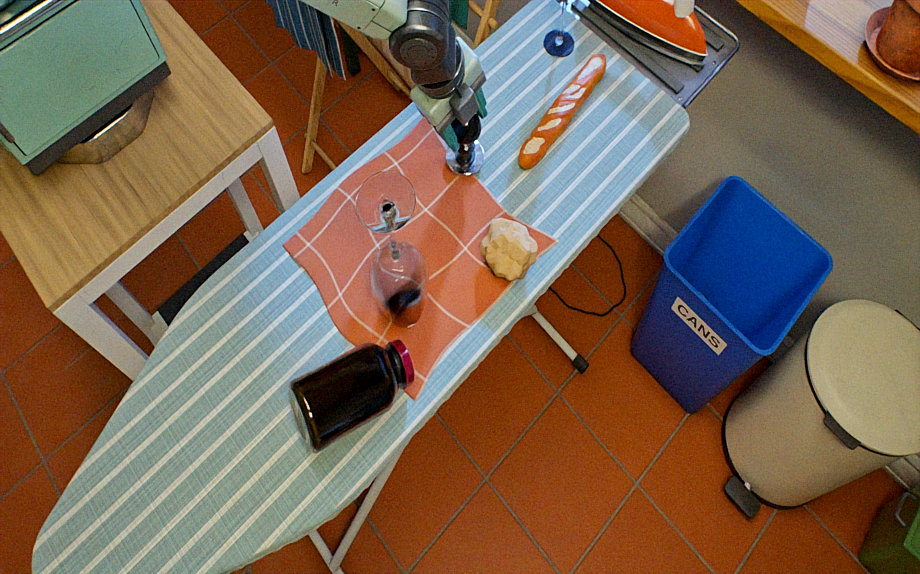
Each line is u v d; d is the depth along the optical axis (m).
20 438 1.697
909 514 1.417
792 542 1.571
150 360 0.835
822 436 1.263
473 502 1.618
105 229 0.910
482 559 1.560
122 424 0.799
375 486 1.395
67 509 0.756
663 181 1.752
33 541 1.586
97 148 0.936
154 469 0.775
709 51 1.080
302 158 2.083
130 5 0.848
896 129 1.158
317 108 1.906
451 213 0.927
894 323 1.261
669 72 1.061
